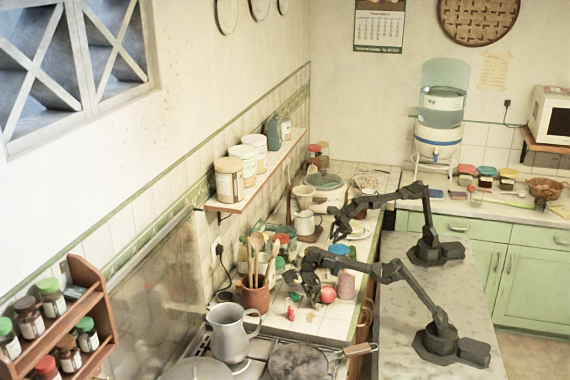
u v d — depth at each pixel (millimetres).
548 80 2780
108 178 1232
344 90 3126
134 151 1332
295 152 3002
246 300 1845
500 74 2836
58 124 1070
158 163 1464
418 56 2917
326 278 2106
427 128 2788
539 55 2737
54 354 1089
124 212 1302
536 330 3024
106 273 1253
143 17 1335
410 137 3139
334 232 2265
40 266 1025
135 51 1375
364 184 2848
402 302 2188
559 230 2650
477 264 2879
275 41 2400
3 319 888
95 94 1180
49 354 1072
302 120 3077
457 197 2826
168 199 1530
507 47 2764
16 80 971
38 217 1010
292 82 2750
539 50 2726
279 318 1871
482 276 2905
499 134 2981
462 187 2988
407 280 1805
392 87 3037
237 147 1910
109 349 1164
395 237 2698
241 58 2001
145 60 1379
